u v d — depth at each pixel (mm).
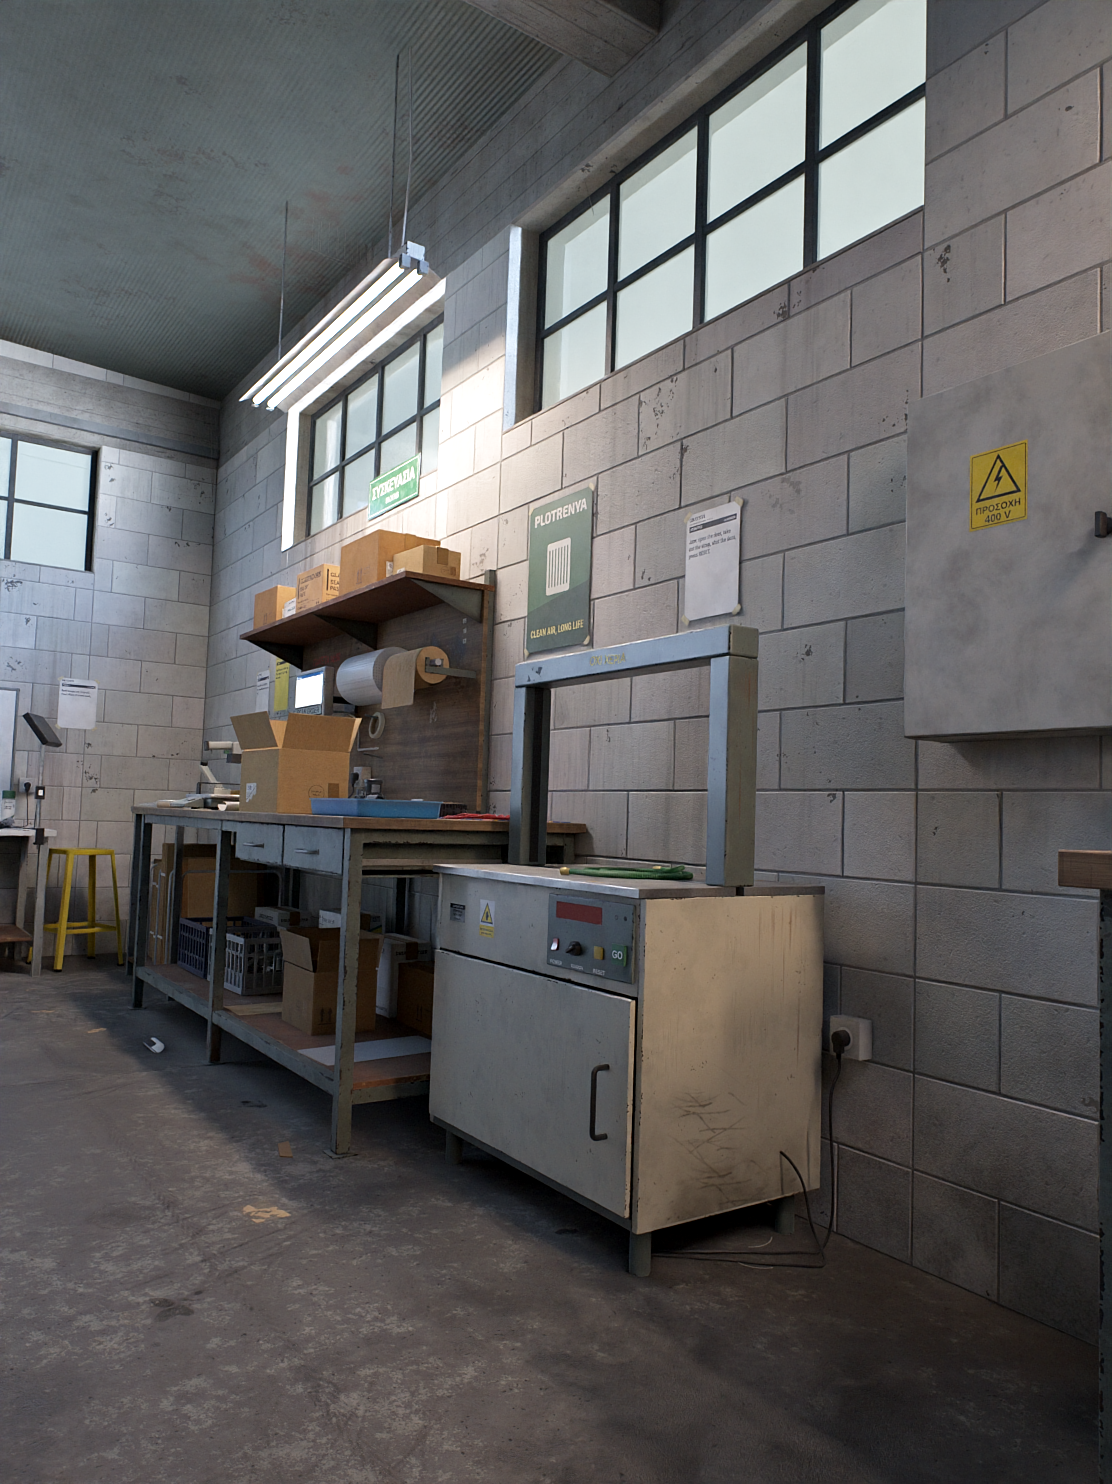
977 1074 2099
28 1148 2762
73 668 6286
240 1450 1498
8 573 6102
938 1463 1520
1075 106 2054
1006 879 2074
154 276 5293
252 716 3643
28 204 4722
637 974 2114
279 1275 2061
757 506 2711
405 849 2981
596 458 3318
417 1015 3515
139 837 5620
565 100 3598
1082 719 1821
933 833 2218
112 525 6438
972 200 2234
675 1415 1621
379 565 3872
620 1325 1903
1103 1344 1168
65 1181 2532
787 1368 1771
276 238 4881
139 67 3811
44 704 6189
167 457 6639
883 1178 2267
